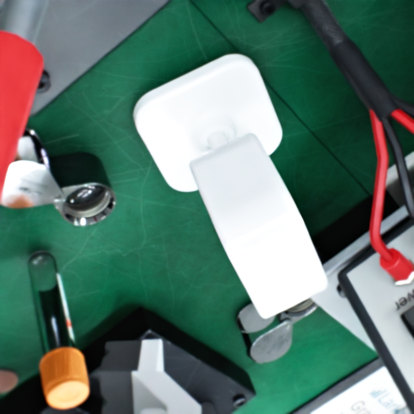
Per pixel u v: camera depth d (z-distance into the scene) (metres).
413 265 0.339
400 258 0.330
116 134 0.355
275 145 0.377
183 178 0.372
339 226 0.439
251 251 0.286
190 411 0.191
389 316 0.336
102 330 0.431
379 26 0.364
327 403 0.540
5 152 0.203
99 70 0.333
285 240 0.287
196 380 0.454
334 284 0.378
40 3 0.229
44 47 0.305
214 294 0.442
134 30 0.313
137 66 0.337
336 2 0.349
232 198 0.292
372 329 0.338
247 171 0.298
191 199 0.393
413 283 0.338
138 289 0.421
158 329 0.425
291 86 0.369
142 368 0.209
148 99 0.343
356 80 0.329
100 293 0.414
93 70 0.332
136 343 0.220
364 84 0.327
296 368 0.510
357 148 0.407
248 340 0.462
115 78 0.338
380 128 0.326
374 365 0.530
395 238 0.354
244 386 0.475
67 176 0.341
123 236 0.394
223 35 0.341
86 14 0.302
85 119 0.346
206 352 0.459
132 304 0.426
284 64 0.360
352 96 0.384
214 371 0.455
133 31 0.314
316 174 0.409
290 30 0.350
